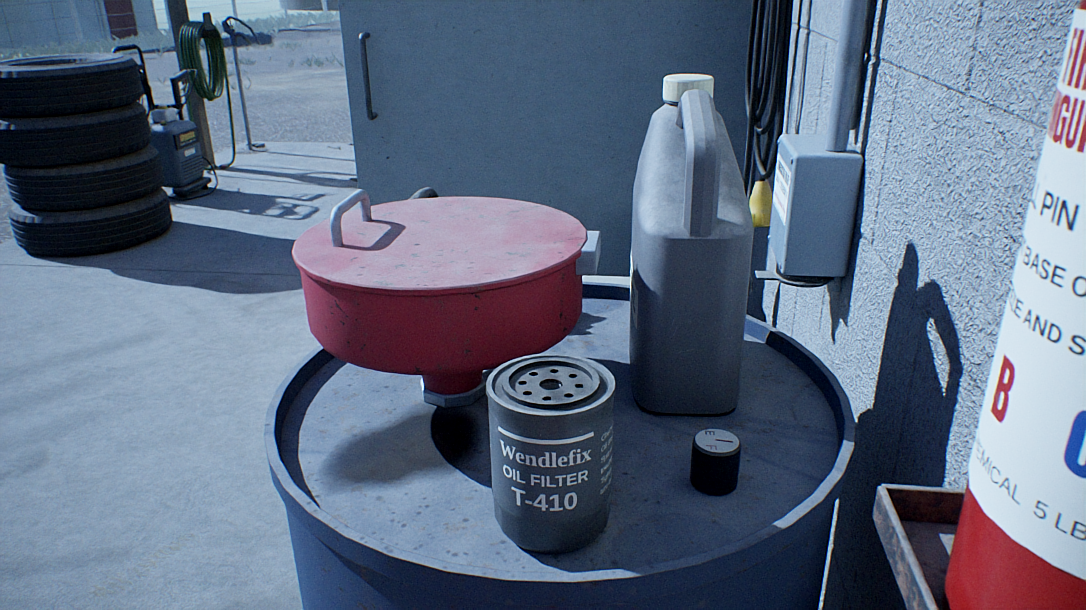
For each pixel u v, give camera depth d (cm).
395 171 212.9
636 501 65.4
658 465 70.1
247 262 377.0
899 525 37.3
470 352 66.5
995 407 29.7
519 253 70.6
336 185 511.6
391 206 85.4
